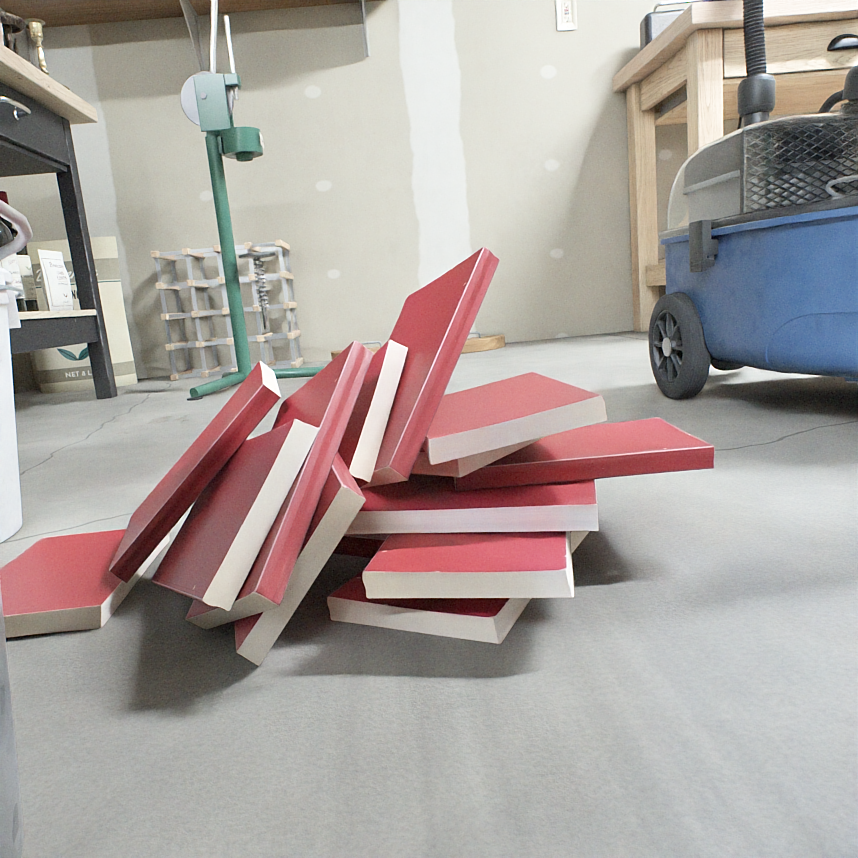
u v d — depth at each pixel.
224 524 0.420
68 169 1.824
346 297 2.510
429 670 0.379
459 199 2.467
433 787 0.288
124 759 0.326
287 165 2.416
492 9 2.357
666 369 1.138
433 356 0.461
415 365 0.483
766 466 0.698
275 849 0.263
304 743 0.326
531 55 2.390
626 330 2.584
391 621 0.429
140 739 0.341
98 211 2.413
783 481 0.646
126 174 2.395
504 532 0.442
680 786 0.276
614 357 1.773
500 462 0.485
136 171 2.395
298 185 2.430
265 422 1.269
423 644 0.407
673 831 0.254
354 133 2.408
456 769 0.298
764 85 1.119
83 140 2.368
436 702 0.348
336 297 2.508
